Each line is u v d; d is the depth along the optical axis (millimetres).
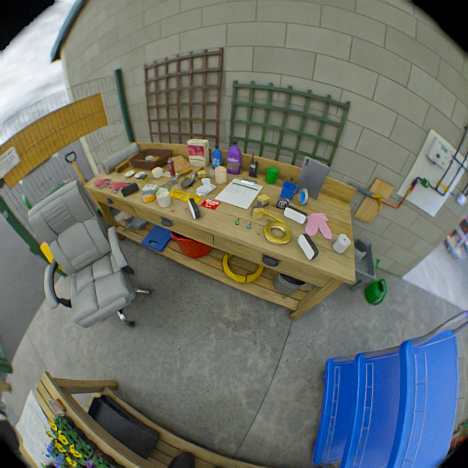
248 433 765
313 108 926
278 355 1162
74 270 941
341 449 479
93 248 982
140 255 1702
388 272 1640
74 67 893
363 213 1327
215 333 1268
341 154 1087
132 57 877
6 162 460
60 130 870
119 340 1144
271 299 1263
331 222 923
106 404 601
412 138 664
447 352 308
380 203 1080
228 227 860
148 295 1433
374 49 358
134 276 1542
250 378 1051
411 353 375
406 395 273
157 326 1267
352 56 489
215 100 1147
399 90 483
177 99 1185
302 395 944
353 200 1312
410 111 538
